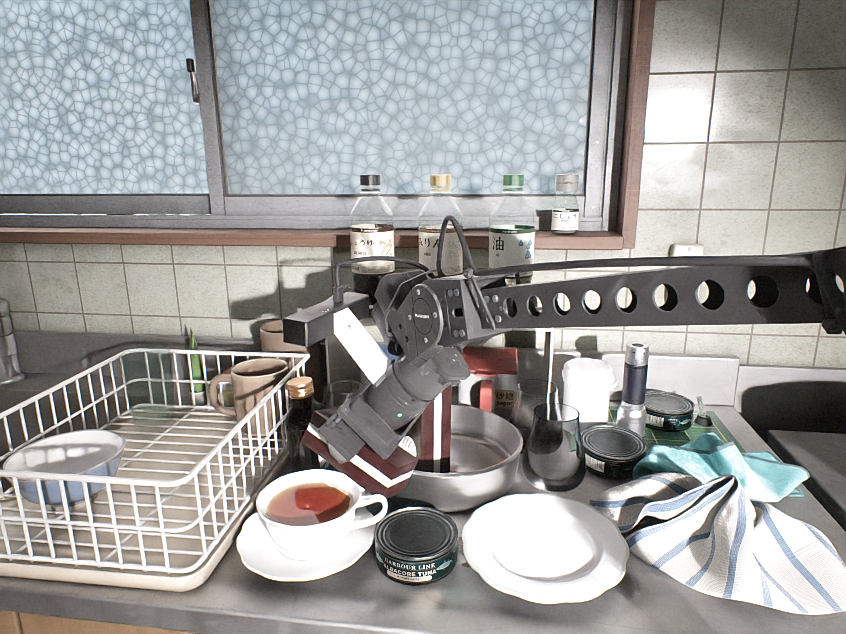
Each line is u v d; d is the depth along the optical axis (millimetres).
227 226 1073
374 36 973
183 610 535
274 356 875
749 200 886
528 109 967
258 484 691
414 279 581
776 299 306
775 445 855
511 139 984
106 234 1031
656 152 888
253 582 564
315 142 1033
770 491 687
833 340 920
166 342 1076
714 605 530
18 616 586
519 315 435
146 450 776
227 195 1077
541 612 523
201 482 735
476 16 943
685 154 882
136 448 824
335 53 990
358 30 975
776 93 844
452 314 484
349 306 631
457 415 829
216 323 1072
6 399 1068
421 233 844
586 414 836
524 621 513
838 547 607
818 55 824
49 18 1080
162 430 879
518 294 432
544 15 928
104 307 1098
